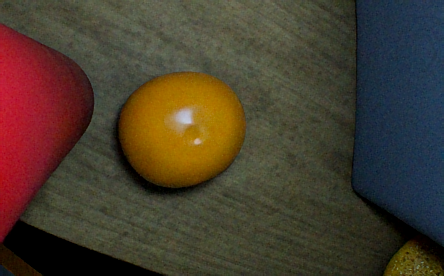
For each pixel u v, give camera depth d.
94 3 0.157
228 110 0.129
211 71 0.174
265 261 0.197
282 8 0.177
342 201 0.202
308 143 0.191
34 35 0.153
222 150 0.129
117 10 0.160
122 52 0.164
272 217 0.193
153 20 0.164
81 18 0.157
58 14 0.154
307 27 0.181
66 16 0.155
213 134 0.126
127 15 0.161
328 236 0.204
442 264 0.190
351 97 0.193
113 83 0.165
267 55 0.179
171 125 0.122
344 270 0.211
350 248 0.209
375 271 0.218
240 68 0.177
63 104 0.079
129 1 0.160
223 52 0.174
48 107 0.063
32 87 0.055
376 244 0.214
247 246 0.193
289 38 0.180
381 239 0.214
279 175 0.190
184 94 0.125
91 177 0.169
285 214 0.195
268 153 0.187
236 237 0.190
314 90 0.187
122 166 0.172
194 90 0.127
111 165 0.170
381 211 0.210
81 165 0.167
